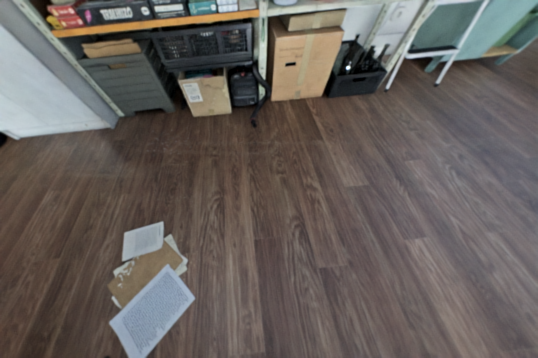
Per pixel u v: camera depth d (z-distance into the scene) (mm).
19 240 832
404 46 1058
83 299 689
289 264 716
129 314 650
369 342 579
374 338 584
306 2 862
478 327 585
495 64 1412
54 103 1004
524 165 904
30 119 1081
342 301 642
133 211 882
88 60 942
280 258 730
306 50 1012
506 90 1231
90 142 1172
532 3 1034
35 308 681
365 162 967
